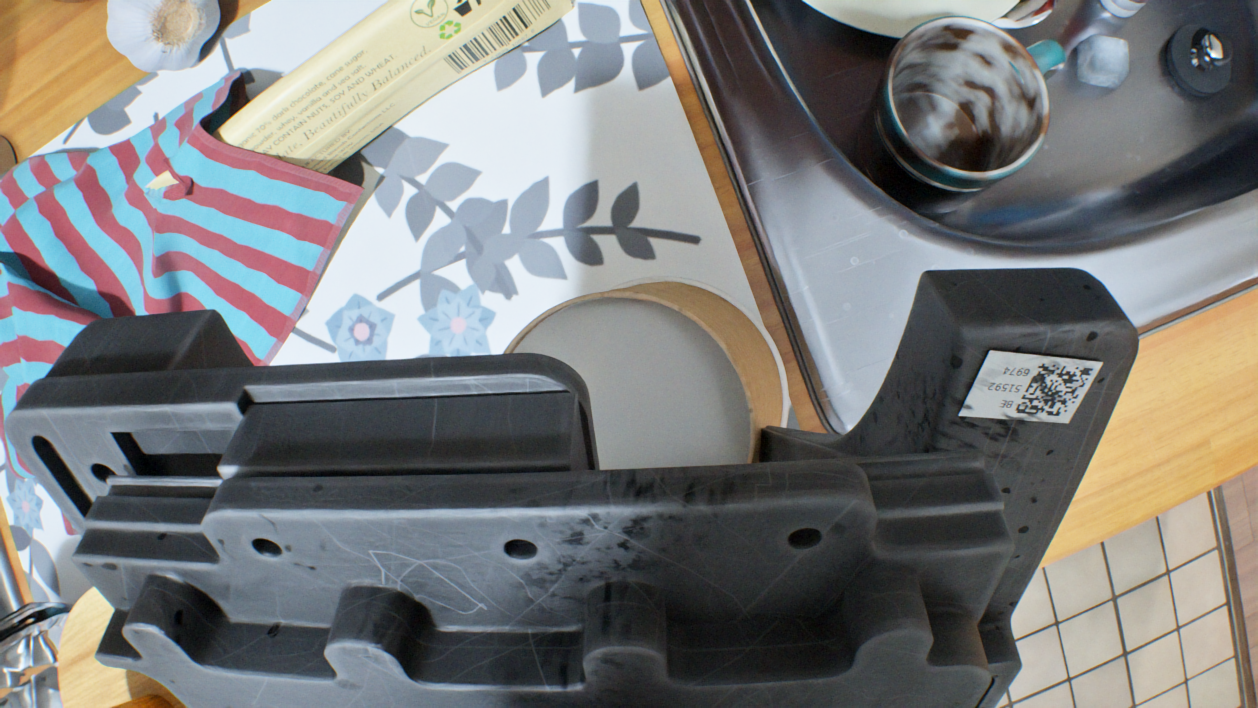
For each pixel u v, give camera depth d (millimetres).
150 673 59
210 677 58
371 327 291
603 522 51
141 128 305
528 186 283
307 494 53
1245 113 379
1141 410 258
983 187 334
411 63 247
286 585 57
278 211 264
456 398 61
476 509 51
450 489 52
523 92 283
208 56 300
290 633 61
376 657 54
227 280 281
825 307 271
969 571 56
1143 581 1056
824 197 270
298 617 61
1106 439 260
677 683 56
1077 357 65
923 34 323
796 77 418
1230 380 253
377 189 290
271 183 253
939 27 321
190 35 276
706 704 58
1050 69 349
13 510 318
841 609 58
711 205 275
